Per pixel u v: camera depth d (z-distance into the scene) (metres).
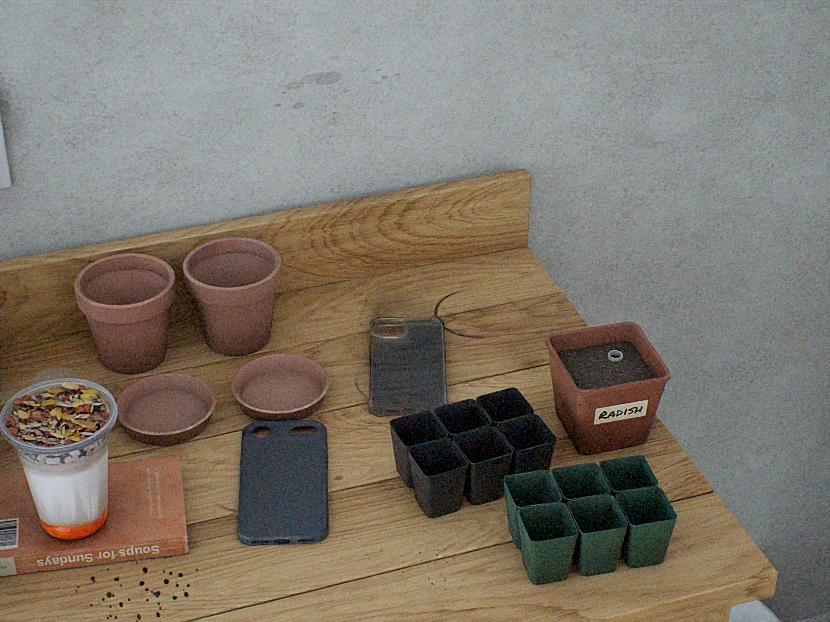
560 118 1.726
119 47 1.510
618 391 1.422
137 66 1.527
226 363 1.585
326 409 1.525
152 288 1.587
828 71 1.817
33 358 1.591
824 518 2.253
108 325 1.525
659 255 1.881
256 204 1.655
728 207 1.877
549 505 1.333
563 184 1.776
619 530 1.310
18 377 1.565
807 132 1.855
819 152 1.878
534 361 1.589
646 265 1.883
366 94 1.629
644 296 1.908
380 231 1.686
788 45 1.777
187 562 1.353
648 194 1.825
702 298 1.942
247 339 1.582
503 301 1.676
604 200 1.808
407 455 1.401
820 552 2.291
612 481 1.392
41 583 1.332
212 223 1.650
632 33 1.698
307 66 1.589
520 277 1.713
